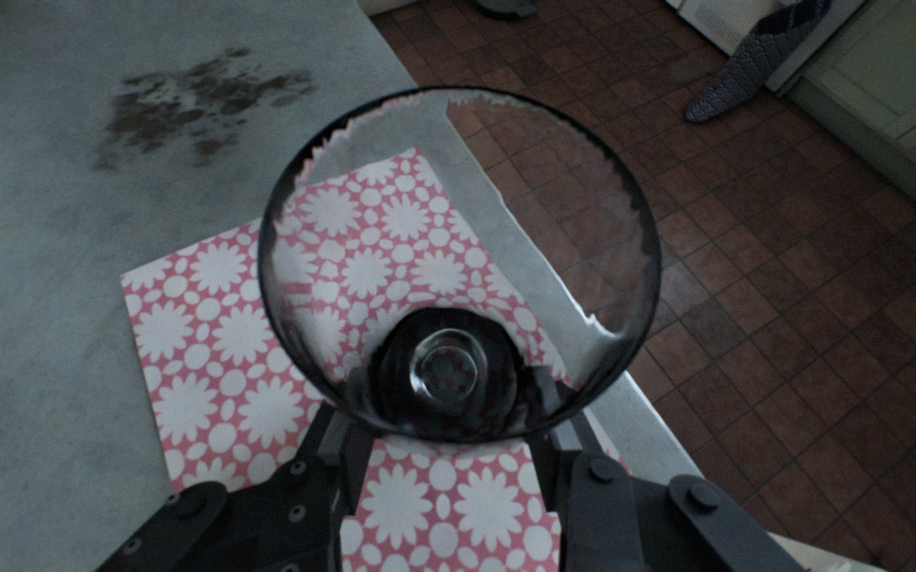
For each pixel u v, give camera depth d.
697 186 1.342
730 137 1.447
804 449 1.004
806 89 1.483
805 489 0.964
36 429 0.170
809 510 0.945
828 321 1.154
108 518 0.158
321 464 0.077
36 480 0.162
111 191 0.222
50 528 0.156
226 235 0.210
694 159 1.393
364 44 0.282
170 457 0.165
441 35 1.613
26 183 0.222
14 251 0.204
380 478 0.165
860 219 1.314
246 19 0.288
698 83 1.559
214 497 0.069
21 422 0.171
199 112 0.248
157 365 0.180
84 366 0.182
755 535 0.063
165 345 0.184
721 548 0.061
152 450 0.169
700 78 1.574
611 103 1.491
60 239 0.208
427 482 0.165
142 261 0.205
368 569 0.152
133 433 0.171
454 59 1.556
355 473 0.089
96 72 0.260
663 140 1.424
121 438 0.170
